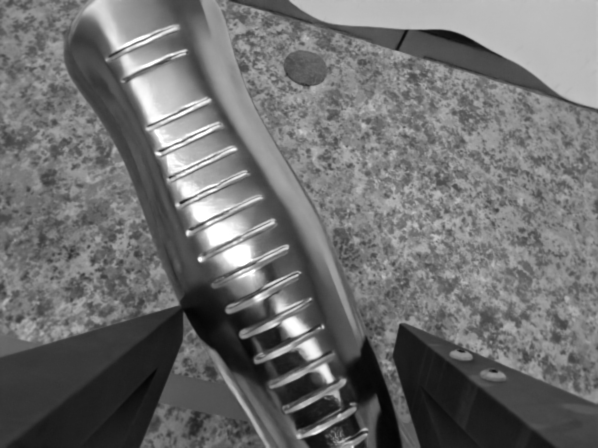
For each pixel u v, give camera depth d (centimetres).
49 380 7.0
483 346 29.6
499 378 8.6
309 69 36.0
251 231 10.1
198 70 10.4
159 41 10.3
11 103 30.0
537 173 36.3
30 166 28.5
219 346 10.2
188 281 10.2
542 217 34.6
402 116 35.9
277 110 33.8
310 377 9.9
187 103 10.3
